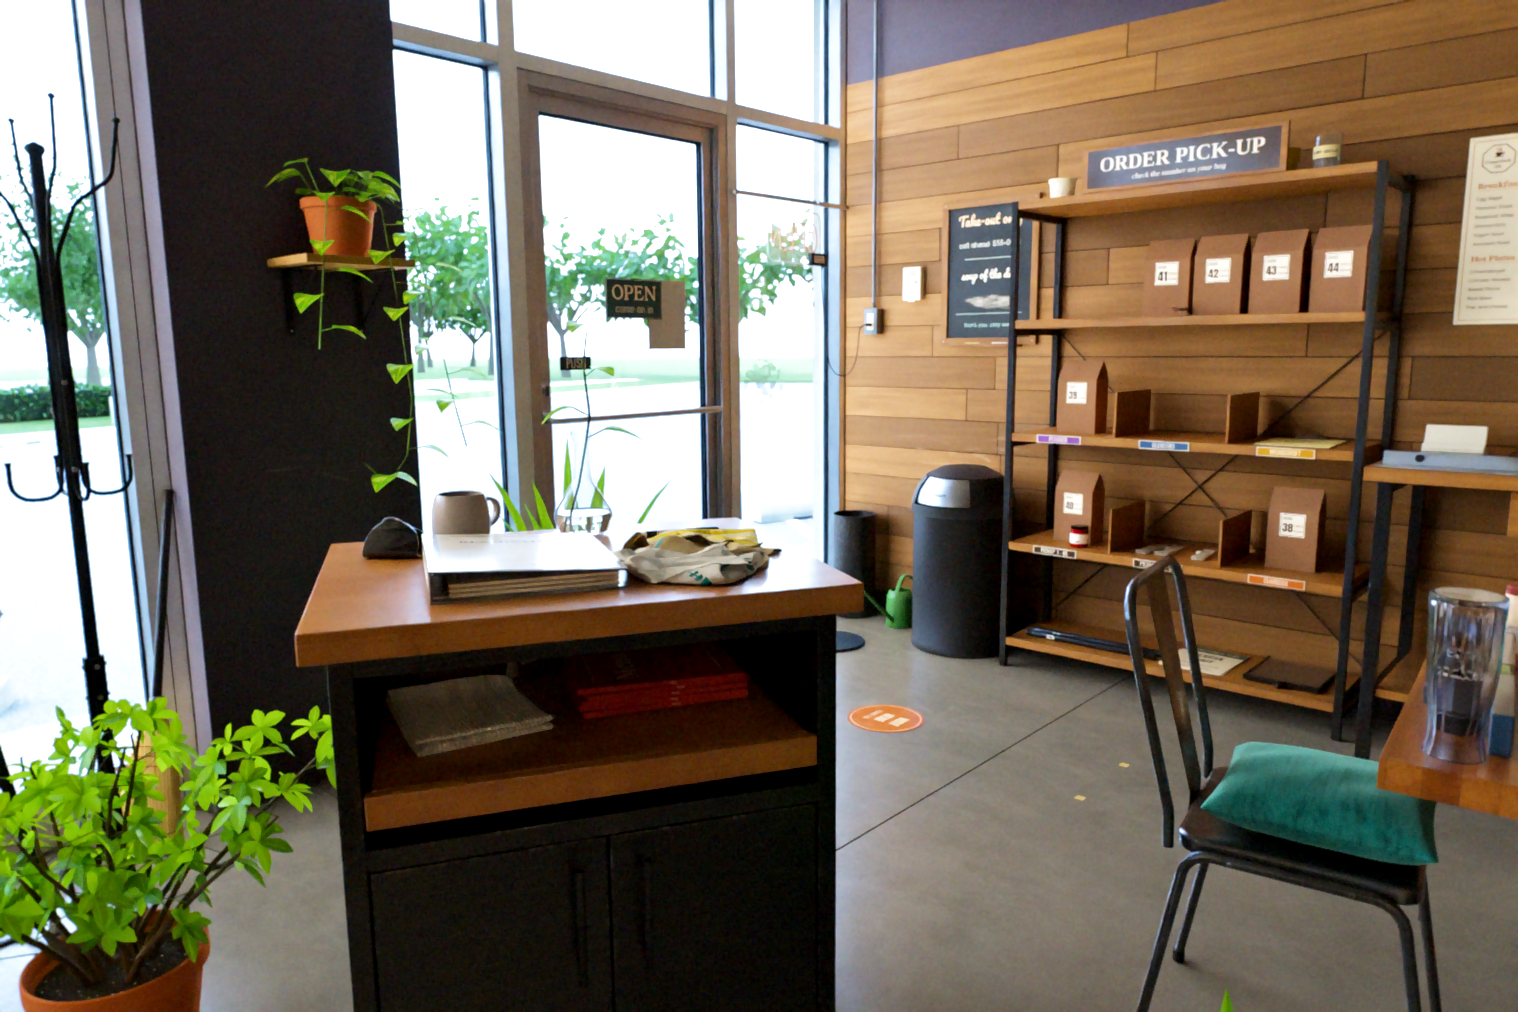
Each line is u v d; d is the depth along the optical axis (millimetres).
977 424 4387
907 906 2304
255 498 2771
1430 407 3269
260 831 1642
